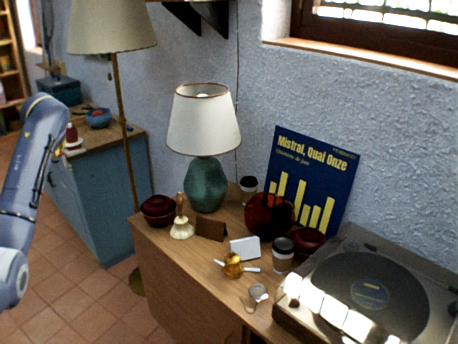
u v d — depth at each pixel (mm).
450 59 764
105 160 1662
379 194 910
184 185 1140
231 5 1047
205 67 1255
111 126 1808
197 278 910
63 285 1806
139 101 1735
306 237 937
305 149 1034
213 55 1199
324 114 952
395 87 768
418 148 779
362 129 879
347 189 955
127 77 1742
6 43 3436
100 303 1712
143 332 1568
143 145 1802
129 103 1830
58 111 638
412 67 720
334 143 963
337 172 969
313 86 943
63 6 2102
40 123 604
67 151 1478
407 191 842
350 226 1026
